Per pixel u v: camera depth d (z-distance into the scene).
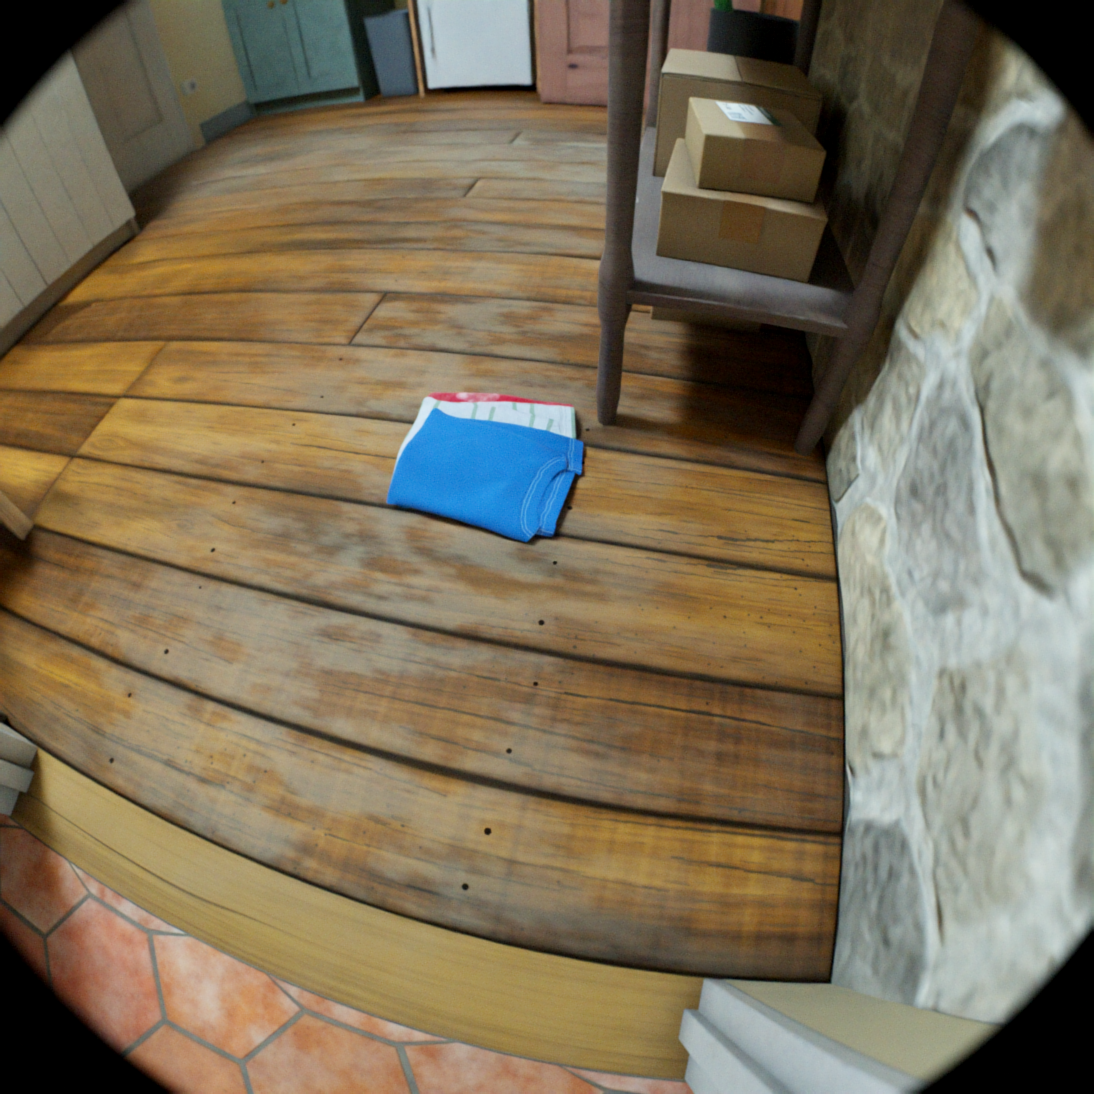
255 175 1.577
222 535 0.694
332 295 1.029
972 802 0.296
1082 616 0.238
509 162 1.440
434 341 0.917
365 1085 0.342
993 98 0.310
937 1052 0.158
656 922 0.433
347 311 0.990
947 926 0.274
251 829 0.481
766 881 0.446
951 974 0.248
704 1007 0.369
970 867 0.275
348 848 0.475
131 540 0.693
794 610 0.610
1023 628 0.290
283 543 0.683
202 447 0.795
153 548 0.684
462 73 1.958
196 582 0.651
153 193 1.646
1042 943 0.187
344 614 0.624
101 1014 0.345
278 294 1.050
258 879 0.451
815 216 0.546
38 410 0.897
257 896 0.441
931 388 0.457
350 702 0.563
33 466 0.799
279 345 0.939
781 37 0.845
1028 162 0.279
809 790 0.494
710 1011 0.352
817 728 0.530
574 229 1.154
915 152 0.389
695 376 0.847
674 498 0.708
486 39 1.818
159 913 0.419
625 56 0.391
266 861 0.463
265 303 1.034
